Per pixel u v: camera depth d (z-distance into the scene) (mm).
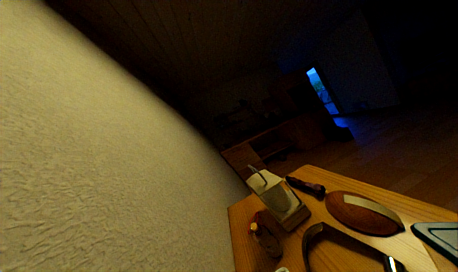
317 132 1693
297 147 1831
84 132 156
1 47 142
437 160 807
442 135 984
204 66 1293
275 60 2006
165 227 158
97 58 363
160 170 235
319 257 179
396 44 1700
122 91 347
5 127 99
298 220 237
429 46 1718
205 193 336
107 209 118
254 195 391
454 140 893
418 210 180
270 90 2058
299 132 1641
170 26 741
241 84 2025
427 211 175
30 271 68
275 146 1953
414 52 1678
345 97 2408
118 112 254
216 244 221
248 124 2116
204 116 1966
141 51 815
